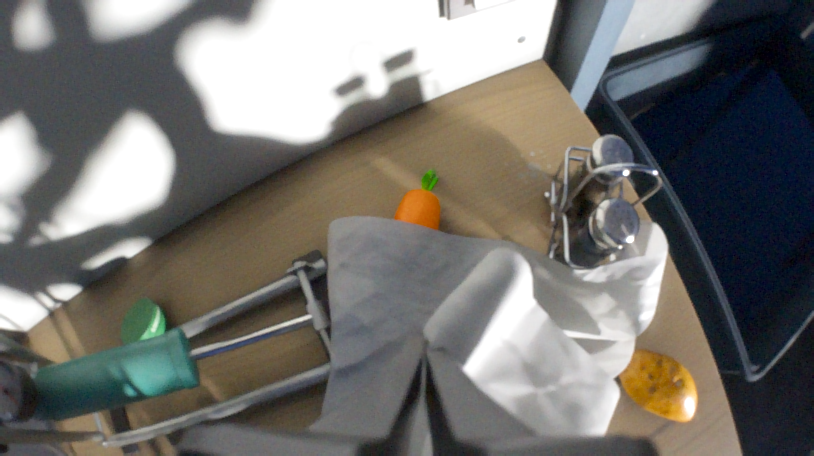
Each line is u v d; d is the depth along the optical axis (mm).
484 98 402
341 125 383
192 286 383
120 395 218
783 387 922
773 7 512
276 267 377
